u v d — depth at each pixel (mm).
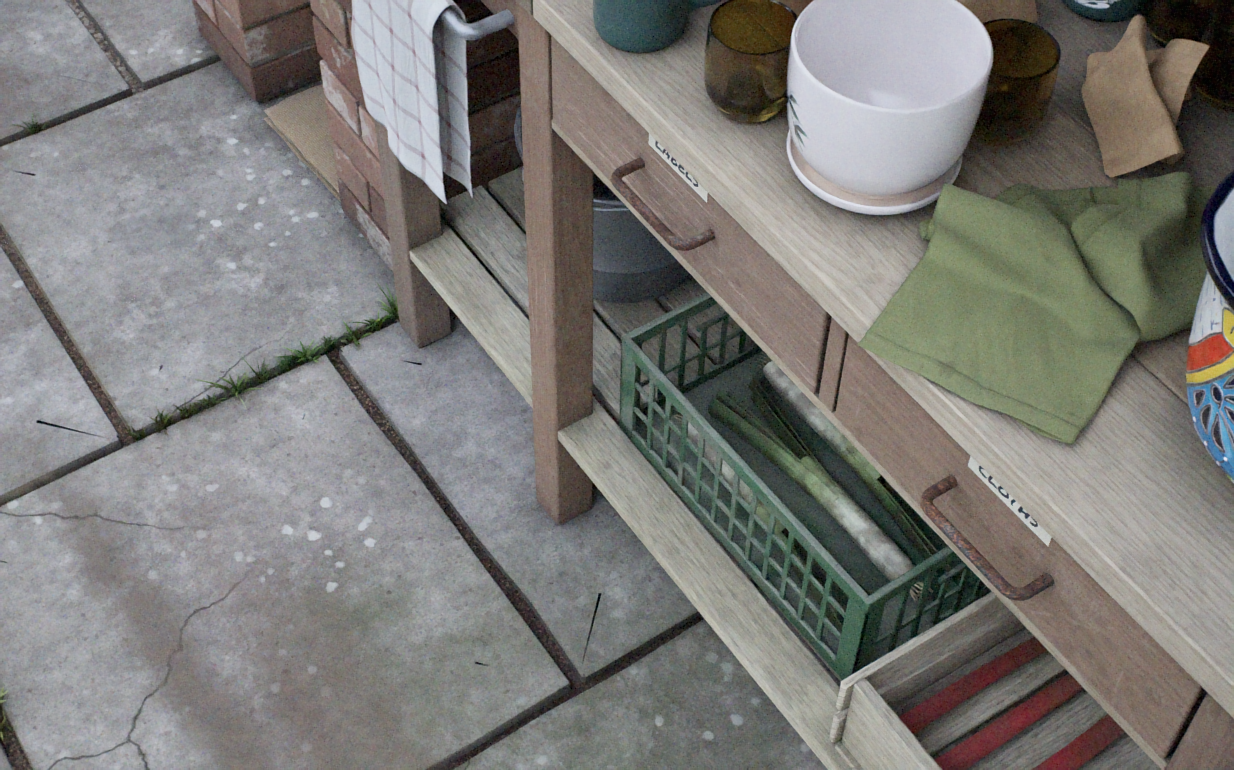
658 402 2154
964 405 1307
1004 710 1903
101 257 2596
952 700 1894
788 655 1945
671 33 1551
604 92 1617
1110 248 1357
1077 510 1247
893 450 1446
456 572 2250
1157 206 1419
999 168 1470
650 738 2105
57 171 2710
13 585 2229
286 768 2073
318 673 2154
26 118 2784
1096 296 1338
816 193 1424
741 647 1951
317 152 2709
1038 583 1319
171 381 2446
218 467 2351
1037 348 1338
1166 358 1339
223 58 2851
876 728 1773
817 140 1377
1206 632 1184
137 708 2121
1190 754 1268
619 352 2224
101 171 2711
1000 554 1373
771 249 1437
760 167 1467
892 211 1411
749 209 1440
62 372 2452
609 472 2103
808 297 1456
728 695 2144
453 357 2481
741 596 1994
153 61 2878
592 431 2143
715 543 2040
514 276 2306
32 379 2443
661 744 2100
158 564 2251
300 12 2734
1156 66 1475
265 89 2794
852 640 1858
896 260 1401
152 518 2297
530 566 2259
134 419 2402
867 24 1449
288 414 2411
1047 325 1350
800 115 1380
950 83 1449
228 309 2534
